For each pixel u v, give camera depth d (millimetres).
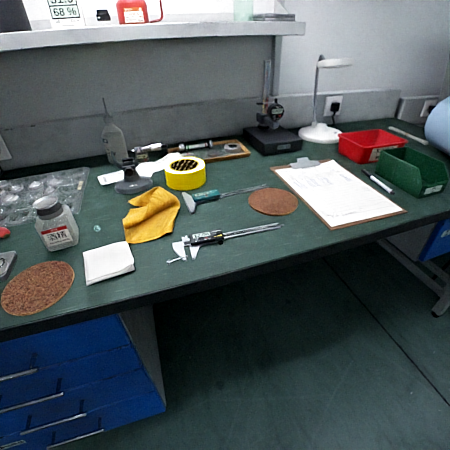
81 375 561
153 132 976
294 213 629
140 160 710
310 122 1167
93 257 501
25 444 664
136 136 964
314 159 881
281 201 664
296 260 527
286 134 957
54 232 511
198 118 1001
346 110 1190
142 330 740
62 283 460
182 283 464
